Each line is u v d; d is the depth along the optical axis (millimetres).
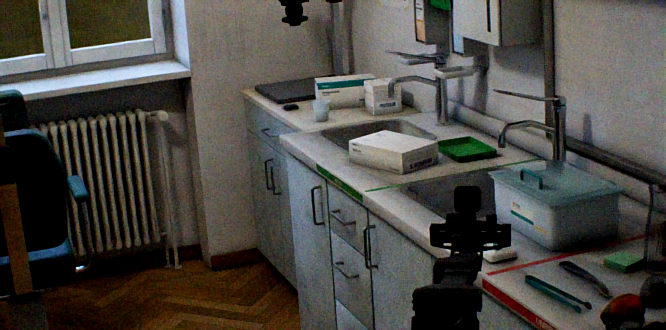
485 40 3176
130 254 4945
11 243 3577
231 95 4729
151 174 4889
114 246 4906
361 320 3267
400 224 2790
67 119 4681
